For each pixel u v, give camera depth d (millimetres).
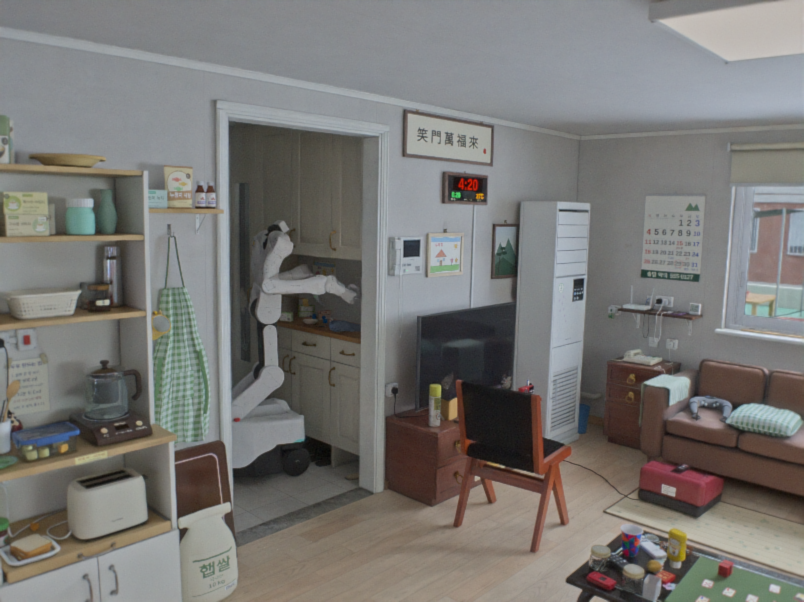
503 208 4630
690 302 4781
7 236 2191
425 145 3975
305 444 4790
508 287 4773
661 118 4220
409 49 2611
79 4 2052
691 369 4735
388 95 3665
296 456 4171
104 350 2688
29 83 2401
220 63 2912
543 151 4923
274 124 3277
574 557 3256
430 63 2851
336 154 4067
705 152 4621
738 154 4453
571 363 4819
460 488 3907
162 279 2871
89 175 2510
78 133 2550
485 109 4080
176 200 2790
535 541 3296
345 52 2681
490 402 3323
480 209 4443
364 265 3870
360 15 2163
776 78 2897
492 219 4551
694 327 4775
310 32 2383
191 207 2852
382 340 3874
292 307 5011
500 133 4518
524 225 4649
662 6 1875
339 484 4097
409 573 3088
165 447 2522
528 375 4725
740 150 4445
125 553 2390
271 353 4208
